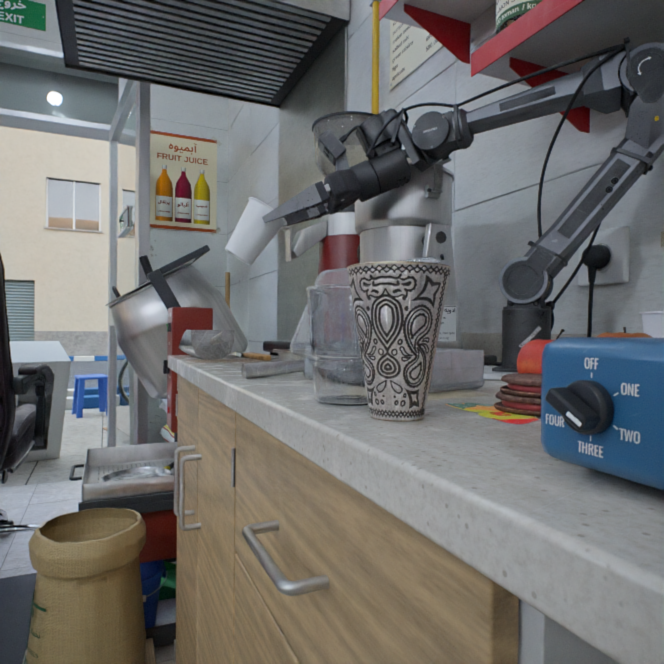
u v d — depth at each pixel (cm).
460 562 24.1
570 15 65.6
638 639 13.8
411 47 130.5
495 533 18.9
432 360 36.6
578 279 83.3
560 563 16.2
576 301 85.0
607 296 79.7
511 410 39.6
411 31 130.5
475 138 108.5
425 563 26.7
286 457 47.3
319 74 185.9
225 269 331.0
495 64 77.9
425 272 34.4
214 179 327.2
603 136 80.6
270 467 51.8
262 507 54.4
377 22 141.7
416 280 34.4
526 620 22.8
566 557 16.0
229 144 326.5
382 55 145.4
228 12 162.4
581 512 18.4
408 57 131.8
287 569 46.8
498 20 77.2
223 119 329.5
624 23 67.2
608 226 79.7
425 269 34.4
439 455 26.5
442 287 35.8
